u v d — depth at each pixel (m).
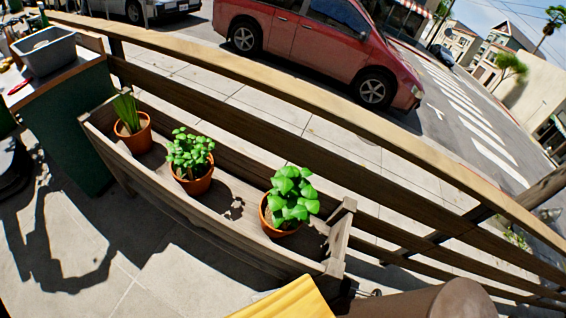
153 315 0.716
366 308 0.653
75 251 0.743
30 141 1.000
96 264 0.759
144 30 0.728
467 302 0.369
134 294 0.748
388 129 0.608
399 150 0.571
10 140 0.725
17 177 0.720
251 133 0.793
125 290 0.742
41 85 0.455
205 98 0.760
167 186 0.561
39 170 0.913
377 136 0.572
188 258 0.979
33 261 0.573
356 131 0.591
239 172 0.825
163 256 0.939
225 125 0.821
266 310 0.257
